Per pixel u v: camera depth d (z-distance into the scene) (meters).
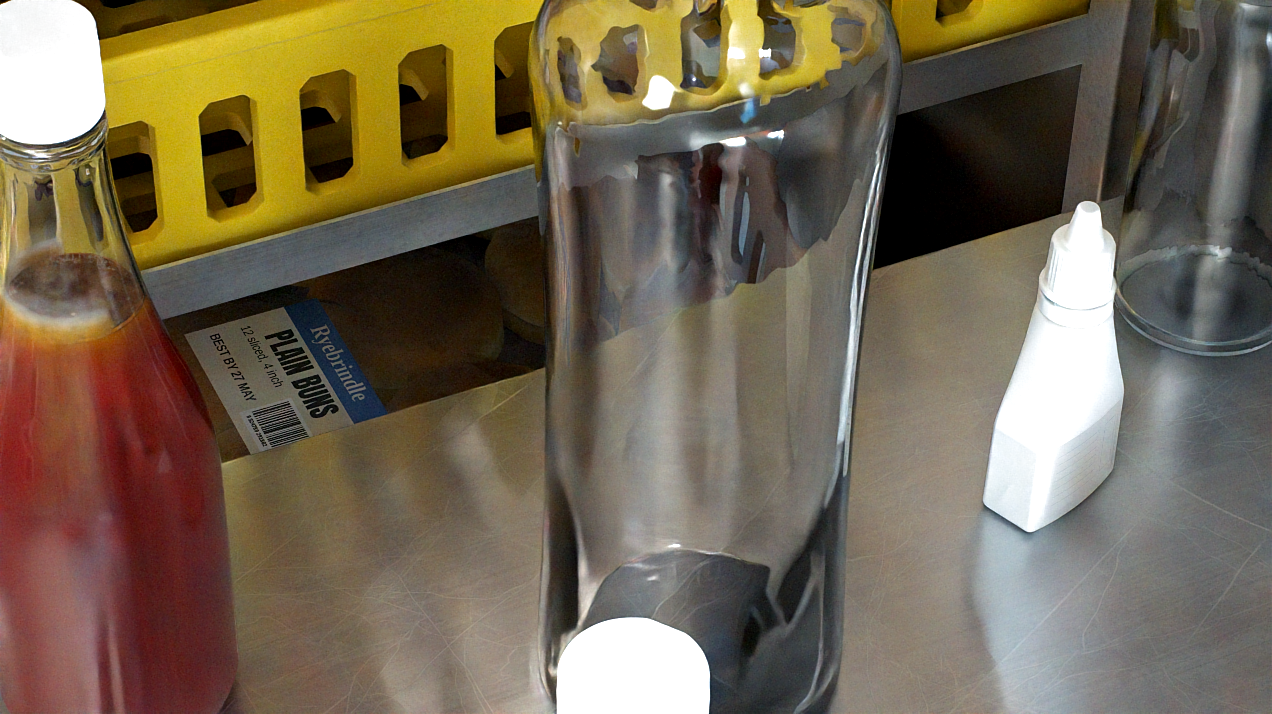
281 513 0.977
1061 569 0.964
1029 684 0.926
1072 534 0.977
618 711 0.590
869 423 1.015
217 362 1.454
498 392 1.024
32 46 0.755
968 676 0.928
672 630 0.607
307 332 1.472
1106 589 0.958
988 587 0.958
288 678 0.922
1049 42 1.172
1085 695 0.923
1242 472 1.000
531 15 1.059
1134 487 0.994
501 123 1.612
